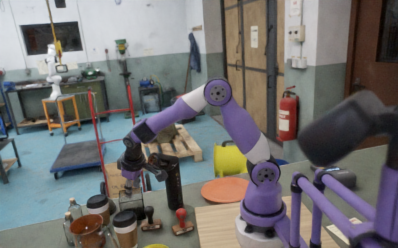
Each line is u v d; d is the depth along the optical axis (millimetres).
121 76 6080
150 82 5956
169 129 3806
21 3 5272
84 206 1004
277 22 3351
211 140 4171
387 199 260
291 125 2503
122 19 5771
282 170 1140
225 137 4243
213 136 4329
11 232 910
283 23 3233
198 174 3171
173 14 5986
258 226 701
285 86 2692
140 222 888
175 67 6309
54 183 3246
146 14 5856
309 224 786
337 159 260
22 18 5342
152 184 3036
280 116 2534
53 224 932
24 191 3119
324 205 376
